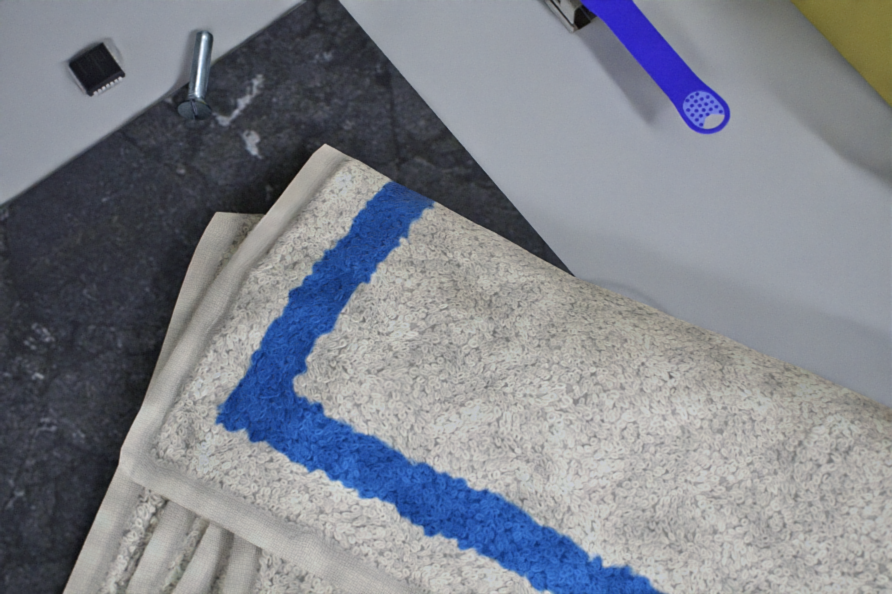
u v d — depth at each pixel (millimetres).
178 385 429
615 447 407
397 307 423
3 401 448
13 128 473
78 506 439
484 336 418
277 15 484
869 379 452
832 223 465
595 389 410
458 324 420
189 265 447
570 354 415
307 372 418
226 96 474
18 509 439
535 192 468
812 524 404
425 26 483
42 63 479
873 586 401
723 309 458
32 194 465
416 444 411
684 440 408
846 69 479
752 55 480
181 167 468
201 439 422
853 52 472
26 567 435
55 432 445
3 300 456
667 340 425
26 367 451
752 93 477
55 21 483
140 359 451
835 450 409
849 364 453
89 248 460
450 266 433
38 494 440
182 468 423
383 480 410
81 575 426
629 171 470
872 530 403
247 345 425
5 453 444
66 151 471
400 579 406
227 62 477
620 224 465
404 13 484
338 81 475
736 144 472
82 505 440
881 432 414
